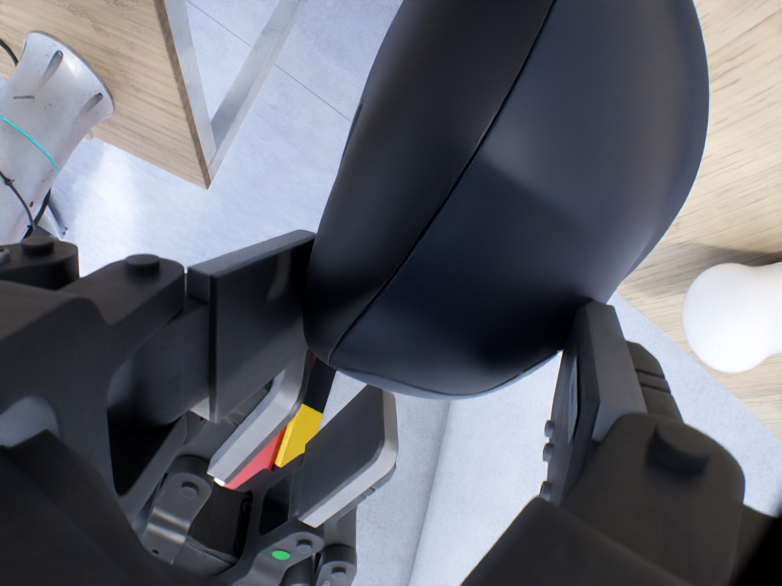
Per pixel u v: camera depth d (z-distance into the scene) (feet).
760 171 0.505
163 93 1.864
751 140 0.479
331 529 0.426
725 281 0.574
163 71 1.736
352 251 0.200
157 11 1.473
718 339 0.565
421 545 3.680
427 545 3.617
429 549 3.573
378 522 3.614
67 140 1.912
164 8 1.507
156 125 2.113
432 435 4.058
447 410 4.200
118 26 1.607
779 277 0.553
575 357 0.181
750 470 1.801
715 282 0.585
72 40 1.792
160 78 1.783
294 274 0.279
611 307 0.229
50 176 1.876
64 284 0.202
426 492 3.884
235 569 0.432
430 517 3.750
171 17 1.581
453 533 3.425
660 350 2.564
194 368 0.213
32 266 0.187
